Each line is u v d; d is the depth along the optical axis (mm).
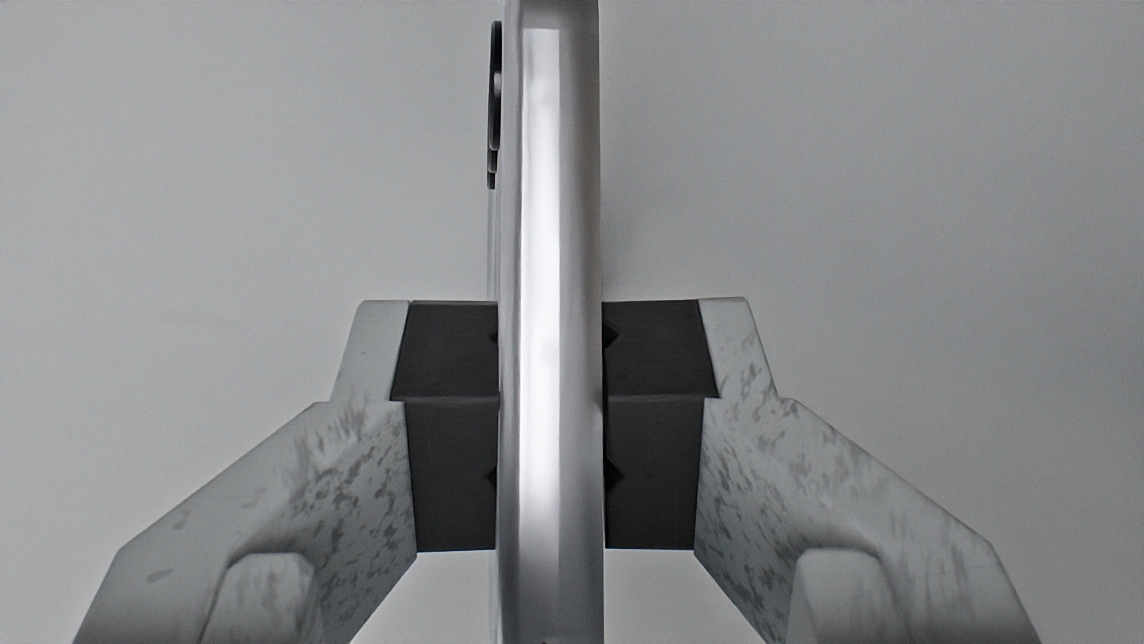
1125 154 271
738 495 83
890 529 70
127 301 244
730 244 258
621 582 240
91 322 243
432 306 97
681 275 256
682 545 92
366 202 253
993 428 254
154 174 251
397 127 258
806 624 65
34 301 242
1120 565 250
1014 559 248
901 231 262
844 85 269
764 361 89
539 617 81
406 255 251
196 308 245
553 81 90
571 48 91
